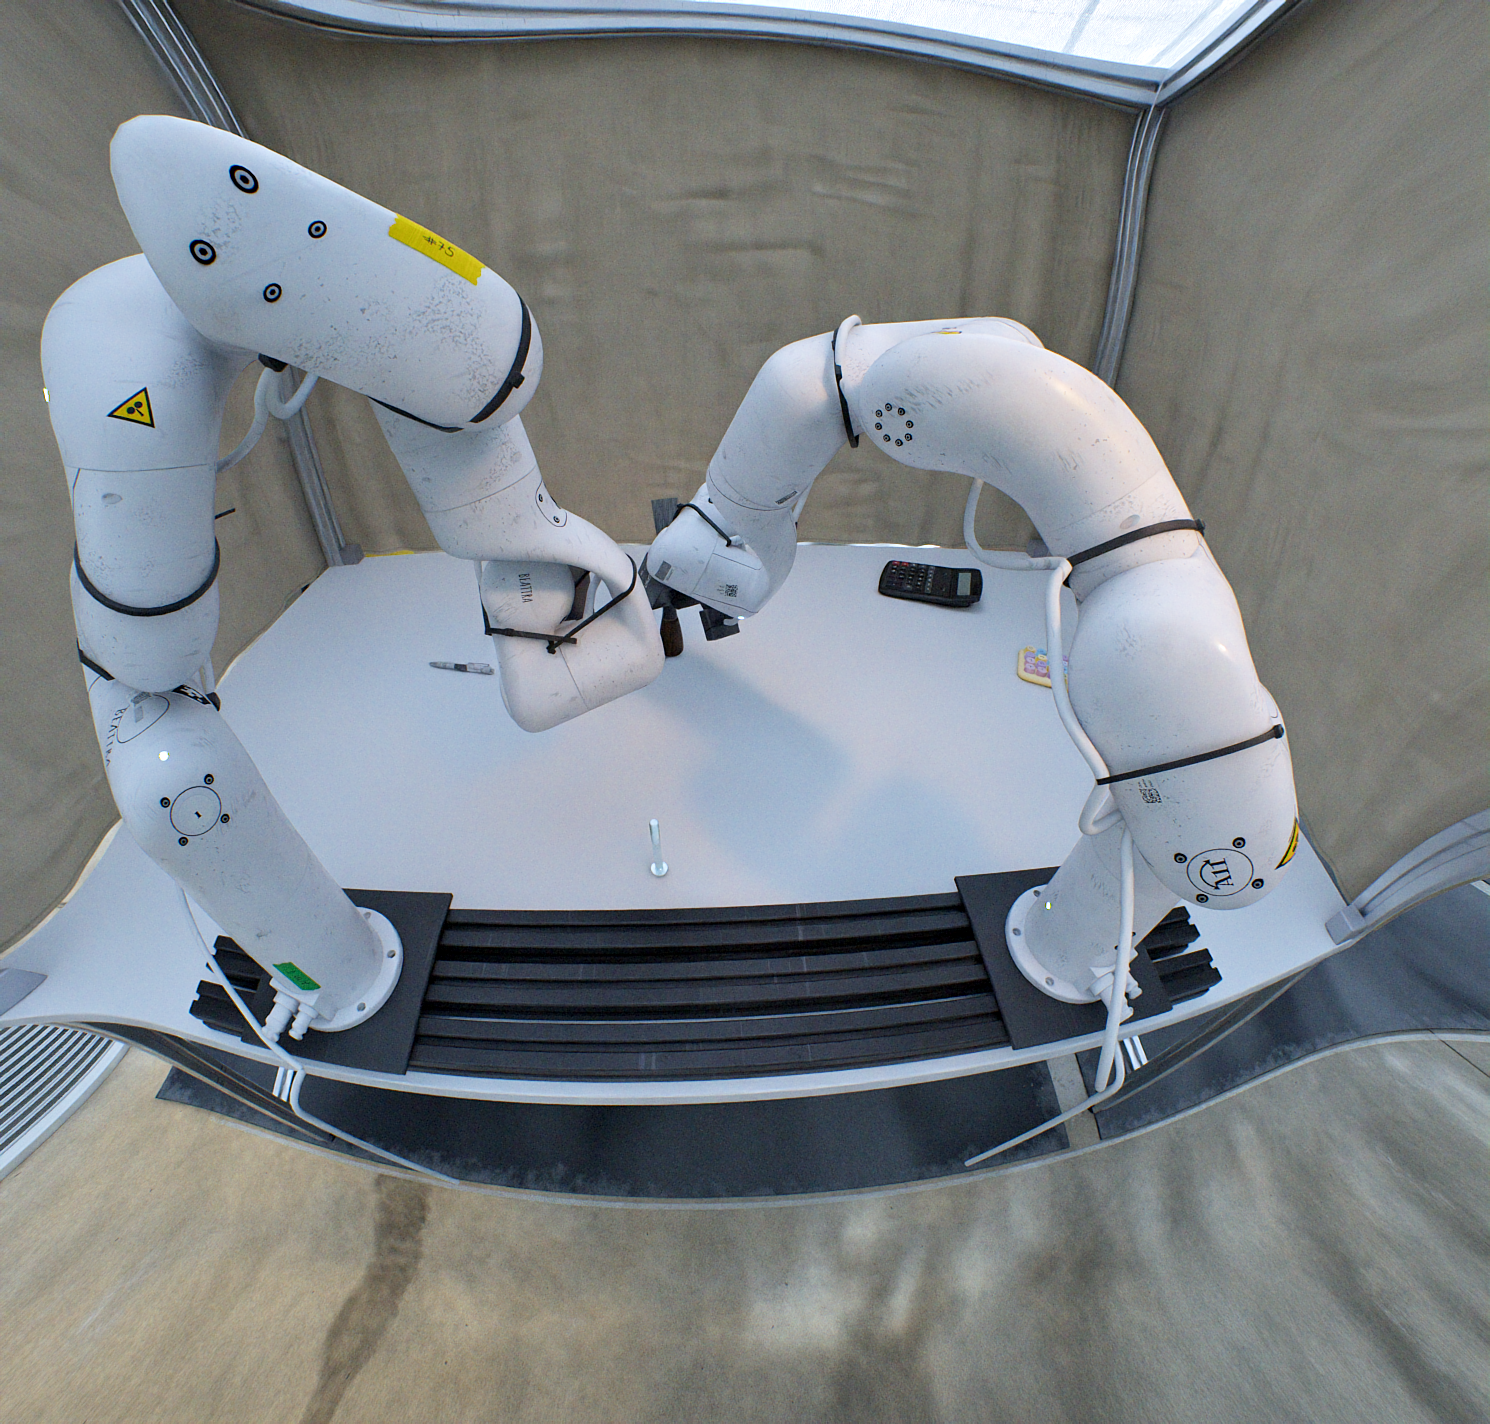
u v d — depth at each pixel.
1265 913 0.549
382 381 0.219
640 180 0.811
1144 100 0.645
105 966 0.427
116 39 0.550
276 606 1.002
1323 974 1.154
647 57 0.651
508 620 0.425
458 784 0.695
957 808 0.690
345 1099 0.978
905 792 0.710
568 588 0.438
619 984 0.479
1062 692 0.278
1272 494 0.686
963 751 0.770
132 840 0.565
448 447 0.305
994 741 0.787
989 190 0.822
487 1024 0.435
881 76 0.677
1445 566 0.421
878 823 0.670
